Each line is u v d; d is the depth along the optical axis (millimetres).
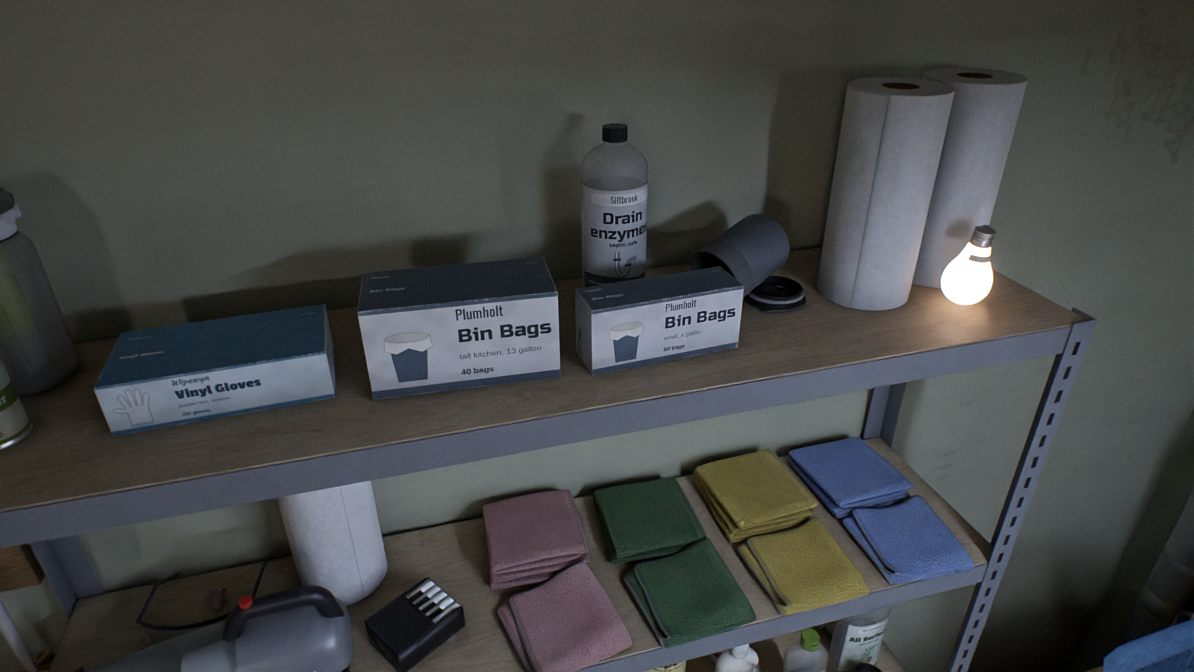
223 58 840
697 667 1466
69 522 681
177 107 850
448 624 1020
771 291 1013
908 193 903
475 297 780
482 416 778
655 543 1138
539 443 790
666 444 1307
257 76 858
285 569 1147
